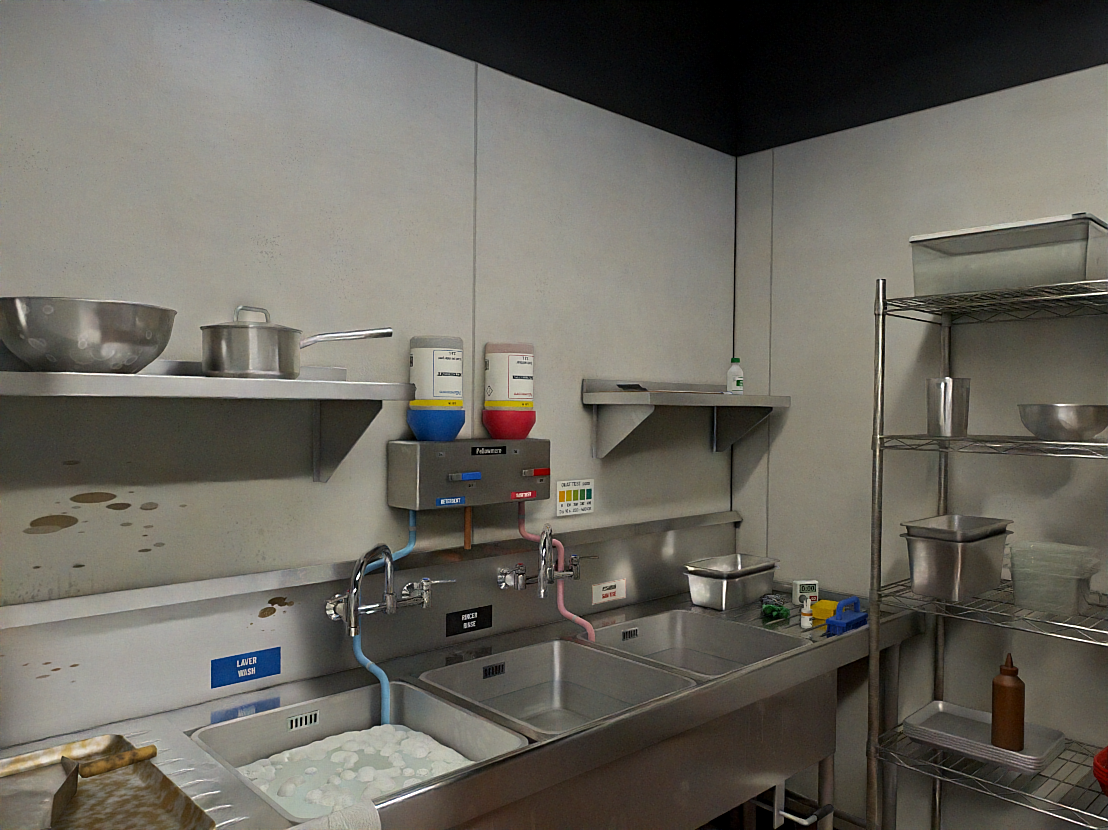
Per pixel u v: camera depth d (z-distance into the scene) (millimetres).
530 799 1452
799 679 1995
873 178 2595
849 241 2654
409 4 2029
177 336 1675
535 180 2320
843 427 2672
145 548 1642
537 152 2323
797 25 2787
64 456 1542
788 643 2254
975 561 2052
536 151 2320
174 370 1653
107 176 1581
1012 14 2299
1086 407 1871
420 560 2035
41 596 1521
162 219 1650
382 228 1991
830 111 2701
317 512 1891
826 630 2291
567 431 2425
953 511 2422
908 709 2521
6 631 1463
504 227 2247
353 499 1953
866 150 2611
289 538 1846
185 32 1673
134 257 1617
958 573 2012
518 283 2285
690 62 2778
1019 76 2287
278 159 1811
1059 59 2215
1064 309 2209
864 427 2620
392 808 1222
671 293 2736
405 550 1971
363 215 1955
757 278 2907
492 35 2205
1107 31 2135
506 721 1616
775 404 2692
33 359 1337
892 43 2549
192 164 1687
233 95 1741
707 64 2841
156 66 1637
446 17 2104
